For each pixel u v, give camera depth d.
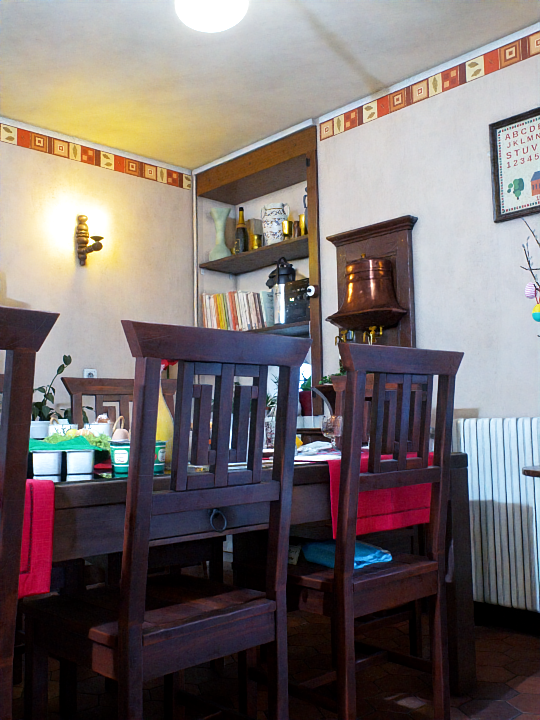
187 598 1.649
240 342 1.492
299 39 3.123
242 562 2.065
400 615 2.569
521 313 3.017
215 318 4.518
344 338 3.506
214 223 4.767
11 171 3.852
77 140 4.140
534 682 2.364
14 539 1.154
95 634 1.405
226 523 1.638
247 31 3.051
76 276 4.069
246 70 3.389
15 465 1.149
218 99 3.686
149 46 3.156
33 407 3.481
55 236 4.000
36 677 1.601
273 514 1.627
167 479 1.560
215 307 4.519
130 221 4.349
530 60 3.044
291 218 4.505
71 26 2.985
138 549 1.351
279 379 1.636
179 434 1.417
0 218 3.789
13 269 3.816
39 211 3.945
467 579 2.331
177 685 1.863
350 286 3.508
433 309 3.333
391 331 3.478
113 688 2.348
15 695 2.340
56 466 1.607
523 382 2.995
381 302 3.384
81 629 1.442
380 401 1.836
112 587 1.777
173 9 2.878
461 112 3.277
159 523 1.540
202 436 1.457
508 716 2.098
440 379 2.036
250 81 3.499
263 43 3.150
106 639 1.376
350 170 3.746
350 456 1.763
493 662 2.569
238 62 3.312
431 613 2.031
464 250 3.230
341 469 1.783
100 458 1.789
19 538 1.159
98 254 4.179
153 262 4.441
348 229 3.735
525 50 3.062
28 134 3.936
